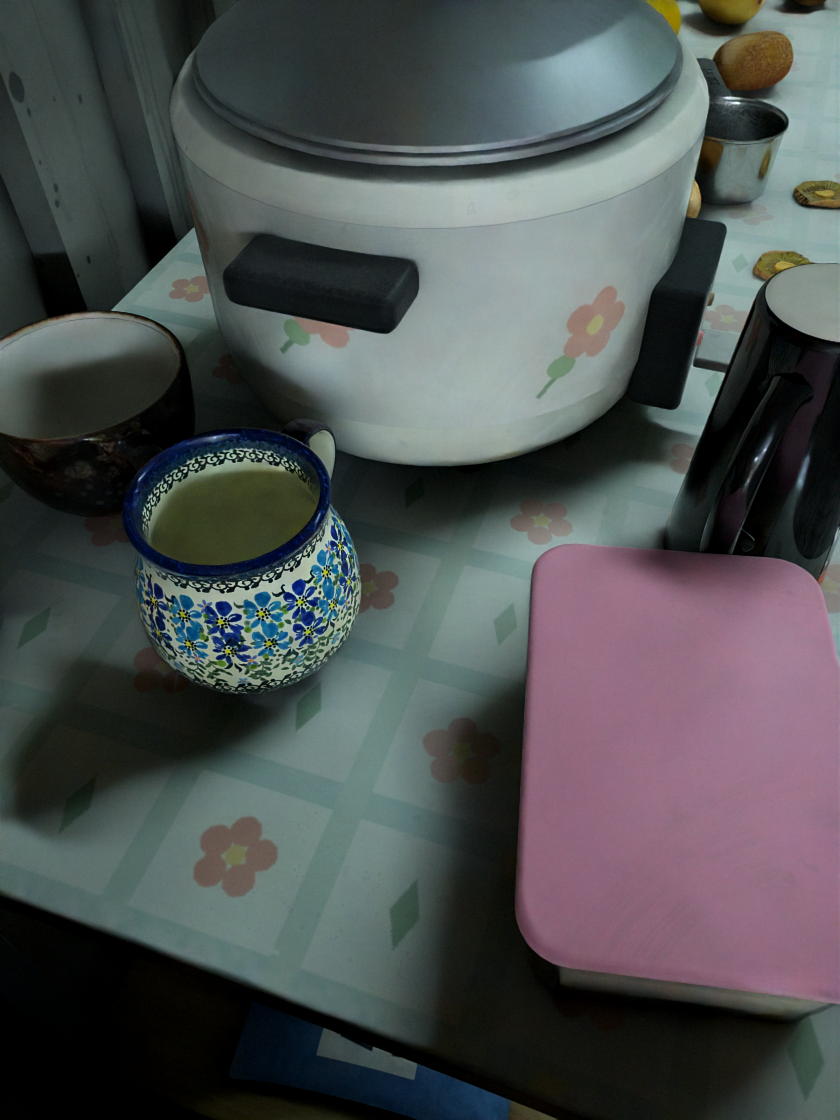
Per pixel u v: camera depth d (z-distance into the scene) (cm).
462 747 39.7
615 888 28.7
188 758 39.6
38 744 40.2
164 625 37.0
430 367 42.1
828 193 71.2
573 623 35.7
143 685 42.2
